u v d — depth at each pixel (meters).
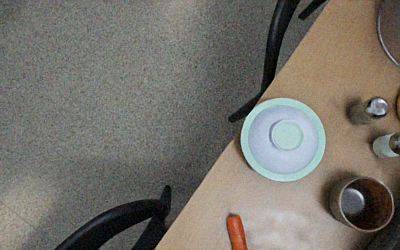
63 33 1.559
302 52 0.766
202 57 1.531
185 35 1.545
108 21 1.561
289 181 0.732
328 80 0.757
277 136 0.651
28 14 1.574
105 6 1.570
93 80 1.530
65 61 1.543
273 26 0.721
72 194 1.471
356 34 0.768
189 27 1.549
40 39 1.558
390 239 0.649
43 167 1.488
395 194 0.724
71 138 1.500
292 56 0.765
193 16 1.555
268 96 0.755
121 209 0.698
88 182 1.475
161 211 0.853
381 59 0.760
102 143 1.494
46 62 1.545
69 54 1.547
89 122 1.507
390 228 0.676
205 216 0.727
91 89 1.525
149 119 1.503
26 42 1.558
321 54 0.764
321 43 0.767
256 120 0.683
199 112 1.501
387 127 0.741
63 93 1.526
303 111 0.694
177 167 1.474
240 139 0.745
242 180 0.735
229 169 0.738
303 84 0.757
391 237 0.651
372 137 0.739
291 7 0.824
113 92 1.521
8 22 1.571
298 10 1.547
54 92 1.527
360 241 0.714
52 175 1.483
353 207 0.715
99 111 1.512
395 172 0.729
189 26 1.550
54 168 1.486
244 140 0.689
